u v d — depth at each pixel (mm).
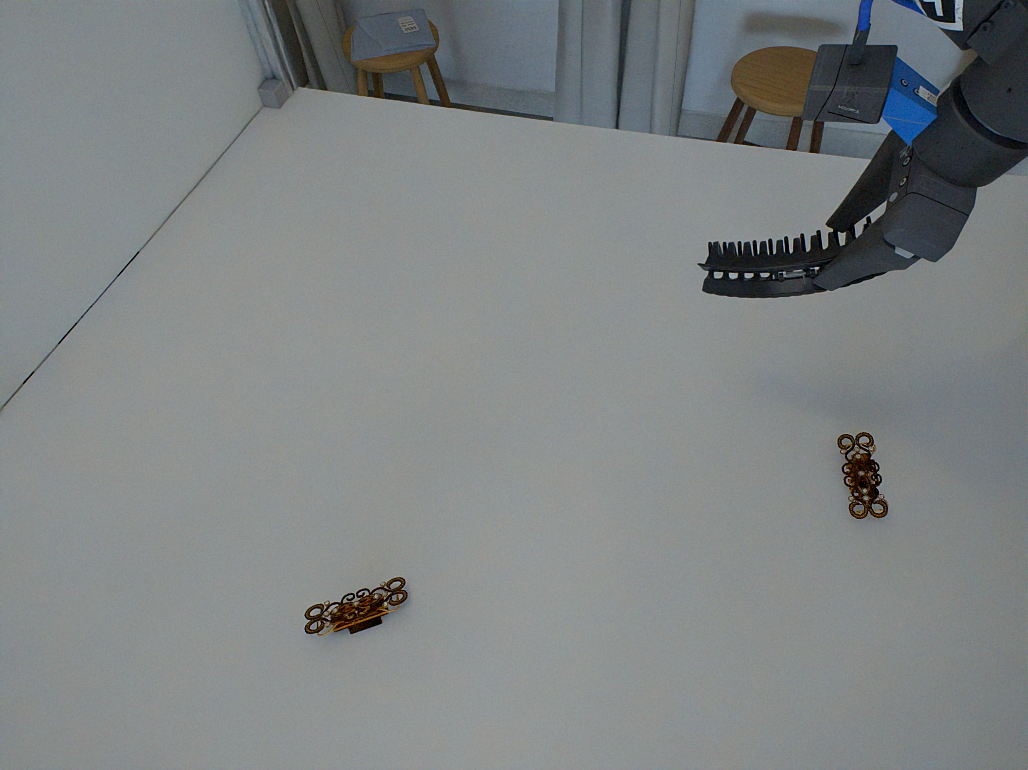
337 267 768
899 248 403
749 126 2061
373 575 555
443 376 671
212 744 488
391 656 517
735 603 529
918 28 1927
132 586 559
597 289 731
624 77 1974
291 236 802
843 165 832
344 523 583
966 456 595
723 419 627
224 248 794
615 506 581
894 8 1906
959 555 545
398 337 703
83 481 619
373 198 837
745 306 707
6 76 614
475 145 891
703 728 480
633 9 1827
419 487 600
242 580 558
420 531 575
